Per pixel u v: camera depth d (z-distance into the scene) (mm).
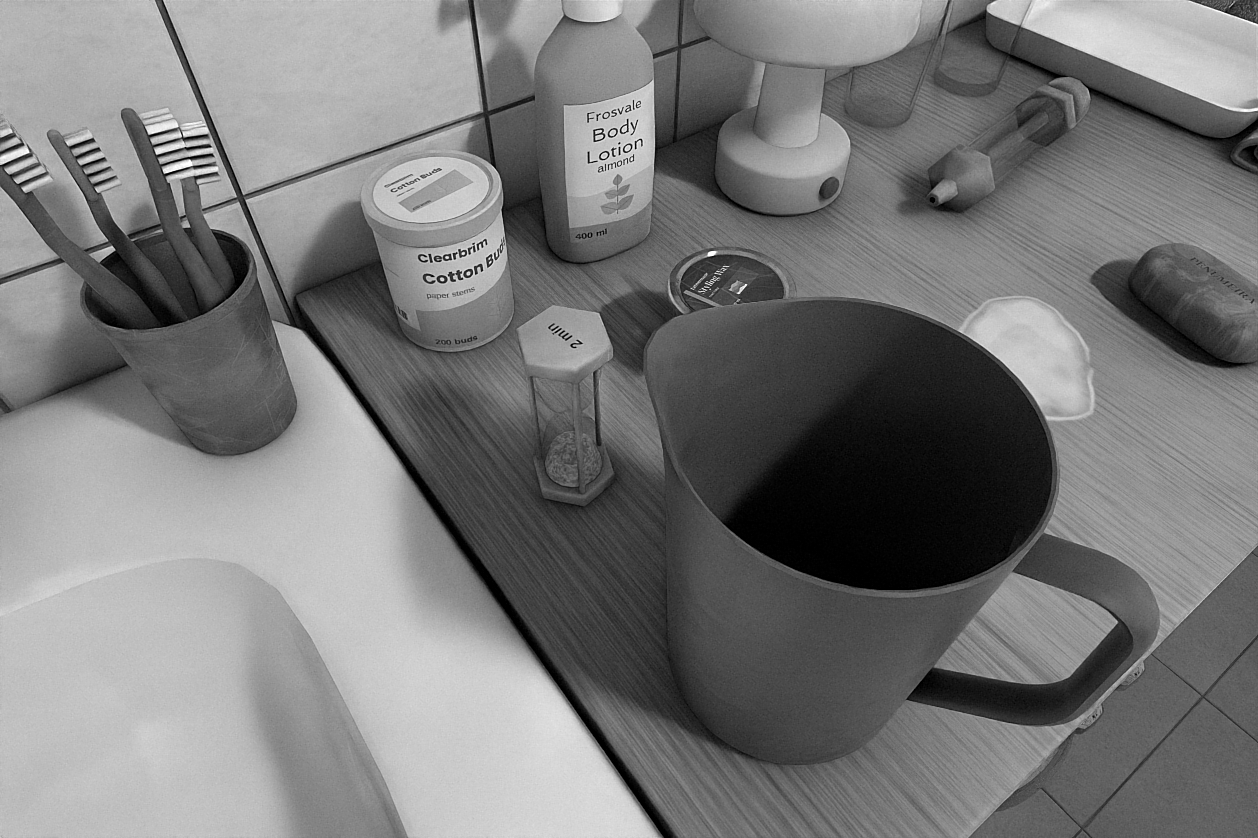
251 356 380
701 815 308
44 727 411
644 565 378
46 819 425
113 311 374
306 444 423
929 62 701
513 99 512
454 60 472
